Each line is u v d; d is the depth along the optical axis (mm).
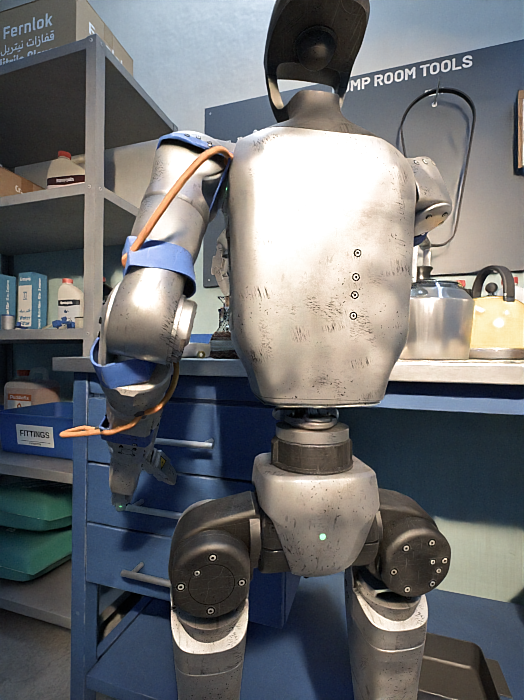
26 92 1214
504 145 1099
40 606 1086
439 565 410
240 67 1384
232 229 363
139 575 718
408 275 380
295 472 382
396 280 372
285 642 909
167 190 333
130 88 1192
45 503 1190
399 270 373
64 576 1232
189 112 1449
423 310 659
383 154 370
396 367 587
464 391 591
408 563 403
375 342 371
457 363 561
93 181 1021
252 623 972
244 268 354
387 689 441
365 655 452
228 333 726
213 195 382
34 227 1321
